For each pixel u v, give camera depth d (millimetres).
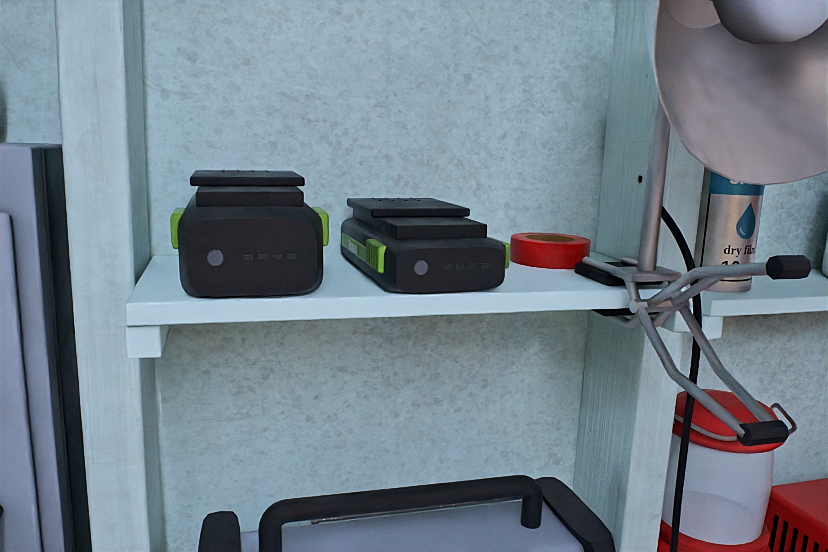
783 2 308
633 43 532
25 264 391
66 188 396
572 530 506
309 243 378
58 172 442
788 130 363
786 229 650
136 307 361
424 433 591
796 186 642
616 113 558
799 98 370
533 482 514
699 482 554
